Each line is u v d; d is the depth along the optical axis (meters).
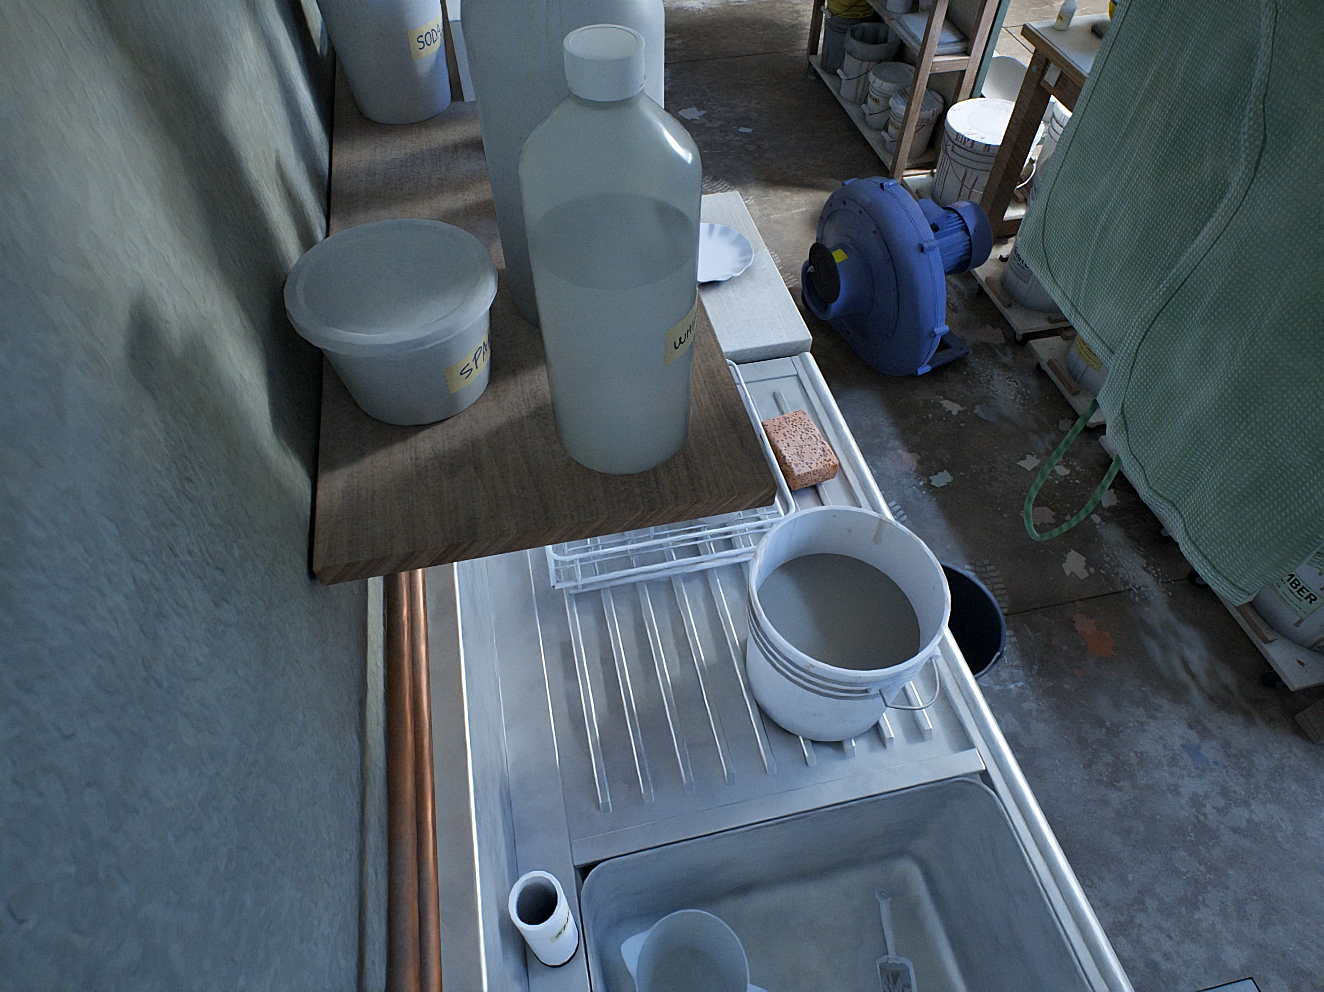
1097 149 0.514
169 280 0.334
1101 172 0.513
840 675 0.722
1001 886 0.860
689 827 0.819
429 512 0.466
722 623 0.967
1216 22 0.419
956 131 2.680
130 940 0.233
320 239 0.619
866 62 3.237
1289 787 1.727
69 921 0.210
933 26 2.664
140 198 0.322
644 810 0.840
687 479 0.483
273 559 0.396
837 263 2.191
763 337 1.254
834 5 3.344
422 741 0.539
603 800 0.836
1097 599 2.005
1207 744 1.781
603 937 0.995
